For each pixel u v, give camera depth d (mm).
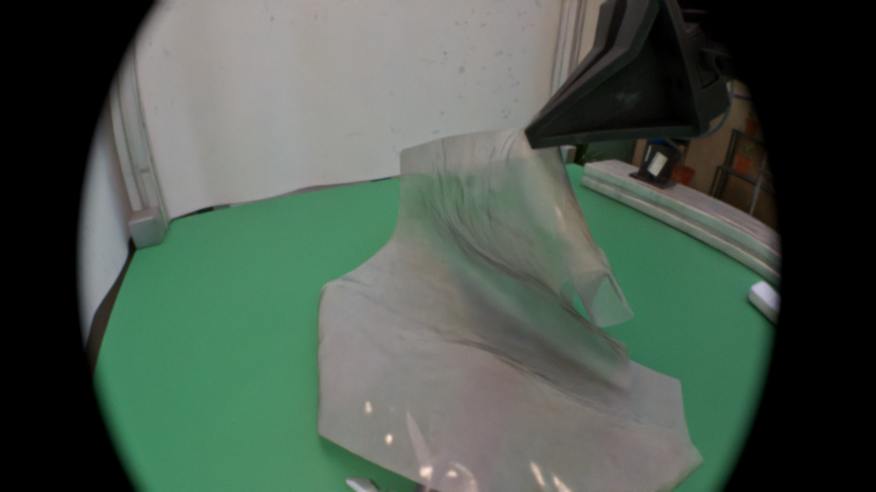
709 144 3026
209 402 214
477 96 674
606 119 155
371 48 523
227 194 500
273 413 212
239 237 414
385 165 624
